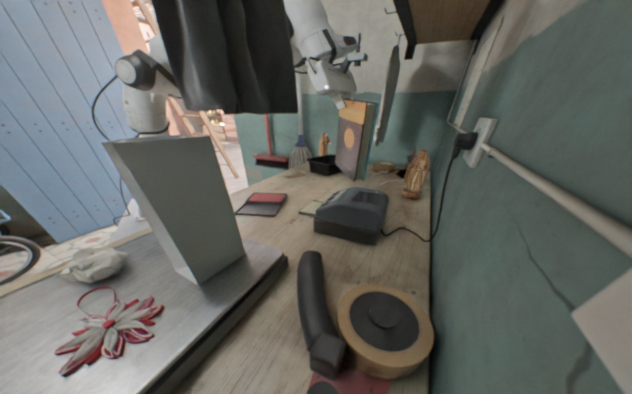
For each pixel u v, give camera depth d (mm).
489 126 267
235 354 240
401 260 394
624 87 99
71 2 1237
